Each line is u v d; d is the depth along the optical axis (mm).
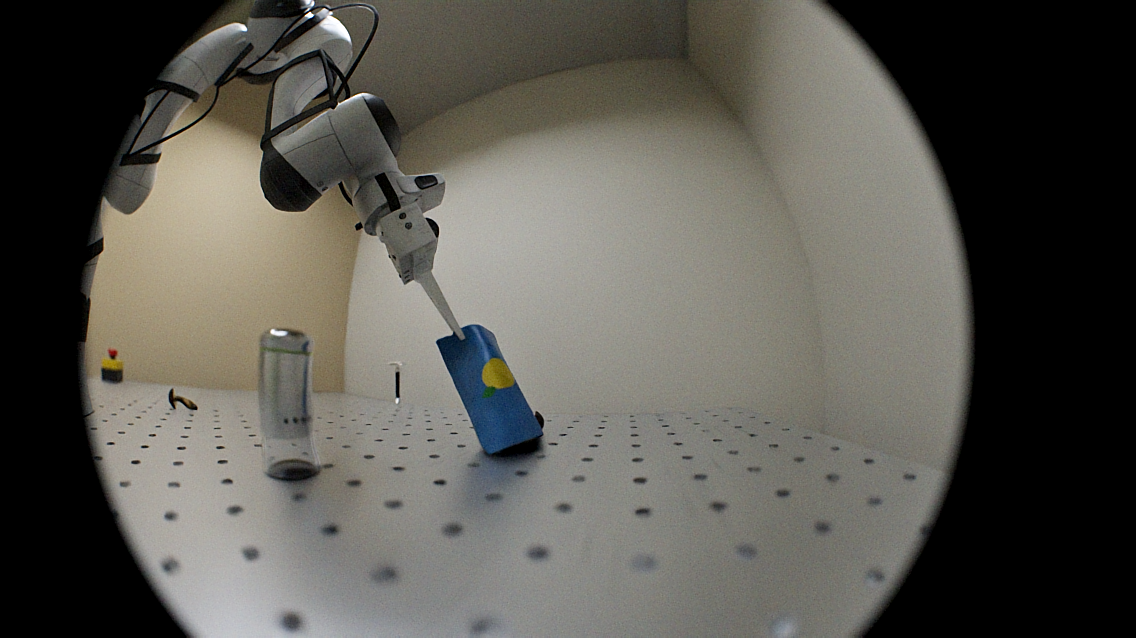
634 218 610
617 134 651
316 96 191
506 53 687
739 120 483
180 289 274
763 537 62
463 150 887
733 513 93
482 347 317
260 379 124
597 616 52
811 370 382
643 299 583
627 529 109
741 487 117
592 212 655
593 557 89
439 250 838
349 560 69
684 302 544
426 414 520
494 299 730
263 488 95
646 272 586
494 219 770
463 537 108
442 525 118
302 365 151
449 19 463
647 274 585
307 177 175
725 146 511
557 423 435
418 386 798
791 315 423
